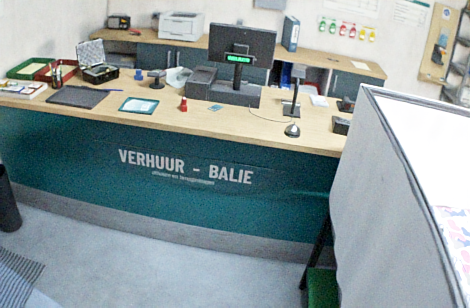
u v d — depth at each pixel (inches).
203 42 129.47
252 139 67.88
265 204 80.43
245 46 73.67
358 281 40.59
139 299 74.20
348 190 54.91
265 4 129.31
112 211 88.74
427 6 120.57
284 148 67.92
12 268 73.12
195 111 74.65
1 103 72.03
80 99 74.58
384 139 41.49
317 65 124.92
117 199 86.34
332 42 136.37
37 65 91.89
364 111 51.46
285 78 141.80
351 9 127.89
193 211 84.49
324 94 132.04
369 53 135.97
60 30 108.25
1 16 74.93
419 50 131.00
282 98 85.45
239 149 74.01
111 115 69.69
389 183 37.94
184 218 86.11
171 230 88.85
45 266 76.32
